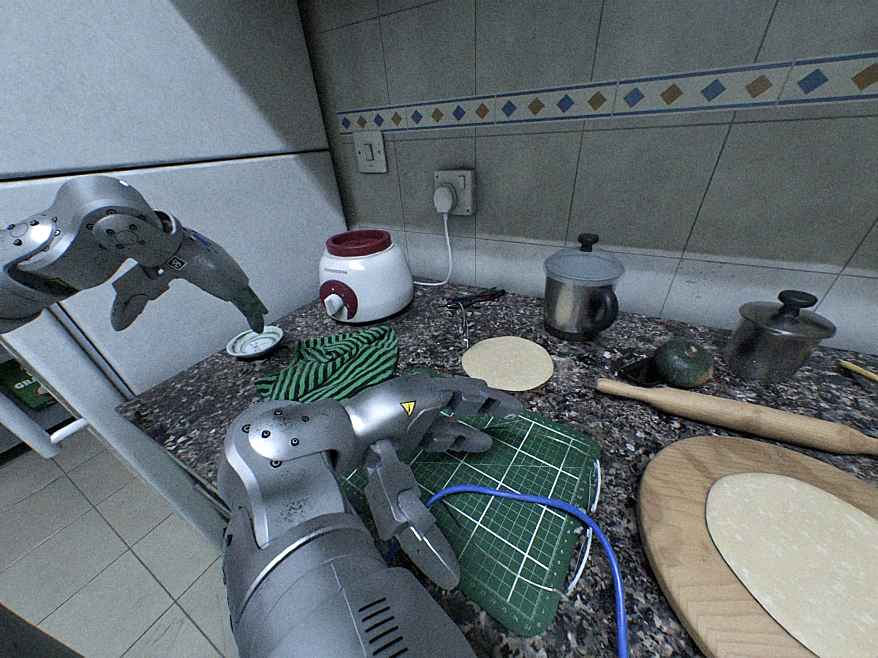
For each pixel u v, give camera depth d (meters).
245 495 0.157
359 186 0.802
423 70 0.596
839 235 0.447
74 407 0.477
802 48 0.383
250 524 0.145
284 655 0.093
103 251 0.269
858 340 0.494
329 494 0.162
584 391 0.456
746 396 0.432
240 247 0.628
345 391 0.465
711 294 0.556
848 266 0.458
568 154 0.553
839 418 0.393
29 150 0.386
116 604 0.990
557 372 0.494
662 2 0.417
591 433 0.394
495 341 0.567
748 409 0.368
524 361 0.514
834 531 0.254
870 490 0.283
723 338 0.546
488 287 0.770
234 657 0.873
